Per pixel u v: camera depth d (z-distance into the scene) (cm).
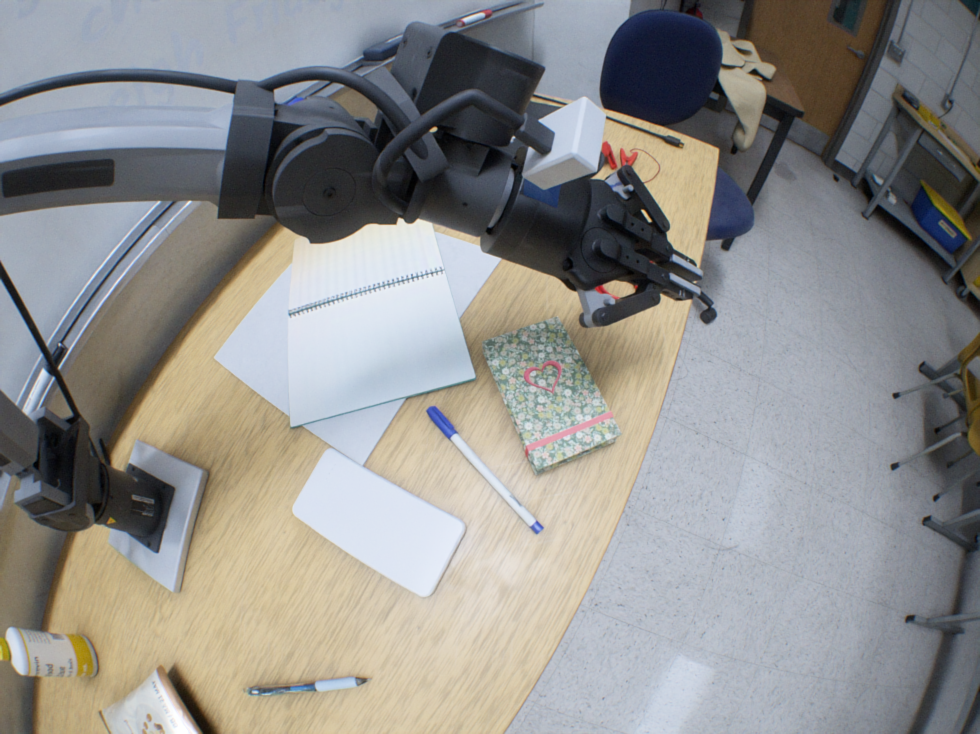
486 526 31.4
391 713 23.5
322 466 32.6
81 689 17.4
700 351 122.4
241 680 23.8
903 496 88.6
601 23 79.9
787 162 188.4
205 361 40.4
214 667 24.0
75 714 14.4
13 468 12.2
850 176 184.1
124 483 25.5
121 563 28.0
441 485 33.2
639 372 37.6
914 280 141.3
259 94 12.5
